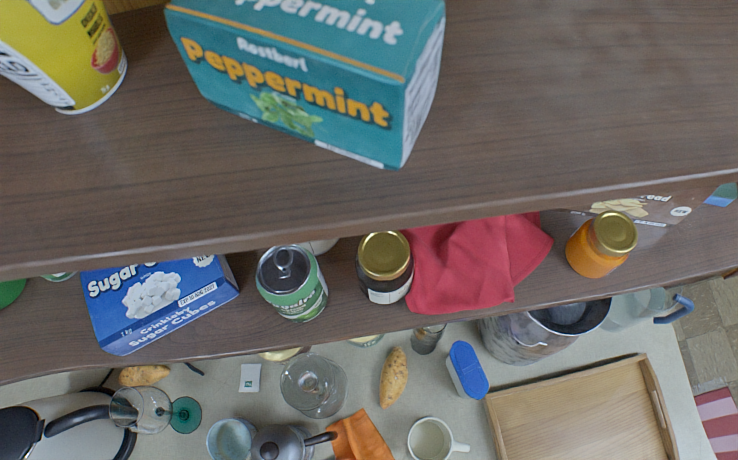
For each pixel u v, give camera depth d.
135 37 0.313
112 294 0.489
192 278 0.503
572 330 0.648
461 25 0.325
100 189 0.254
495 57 0.311
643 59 0.317
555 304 0.561
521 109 0.291
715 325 1.843
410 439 0.828
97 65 0.260
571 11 0.337
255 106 0.260
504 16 0.331
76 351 0.505
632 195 0.279
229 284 0.511
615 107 0.294
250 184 0.259
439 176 0.266
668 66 0.315
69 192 0.252
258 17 0.213
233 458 0.783
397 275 0.476
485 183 0.264
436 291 0.545
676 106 0.298
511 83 0.301
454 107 0.290
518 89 0.299
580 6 0.340
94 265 0.244
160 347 0.516
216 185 0.258
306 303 0.469
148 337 0.500
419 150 0.274
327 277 0.563
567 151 0.277
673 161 0.276
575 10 0.338
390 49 0.206
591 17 0.335
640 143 0.282
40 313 0.524
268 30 0.209
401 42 0.208
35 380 0.846
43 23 0.217
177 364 0.879
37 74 0.238
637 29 0.332
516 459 0.814
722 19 0.348
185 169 0.262
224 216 0.249
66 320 0.522
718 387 1.715
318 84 0.218
